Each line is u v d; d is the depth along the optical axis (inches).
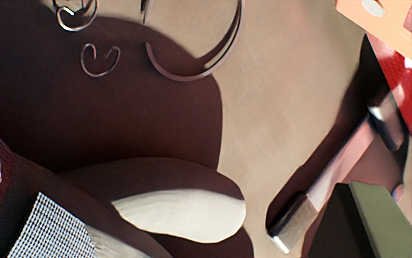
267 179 11.65
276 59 10.82
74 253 7.88
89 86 8.79
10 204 7.29
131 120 9.41
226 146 10.76
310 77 11.48
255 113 10.92
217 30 9.85
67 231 7.77
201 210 9.52
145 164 8.97
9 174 7.31
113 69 8.94
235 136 10.81
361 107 12.70
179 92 9.78
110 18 8.65
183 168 9.37
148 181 8.84
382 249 3.38
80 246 7.94
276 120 11.30
